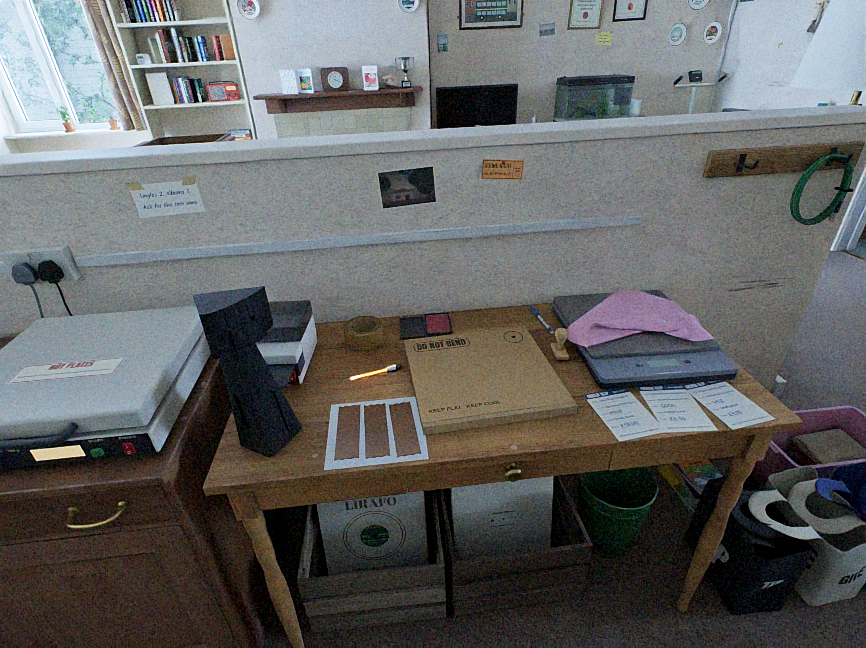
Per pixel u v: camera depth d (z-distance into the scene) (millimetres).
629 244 1374
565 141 1200
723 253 1423
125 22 3672
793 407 2084
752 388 1048
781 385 1714
